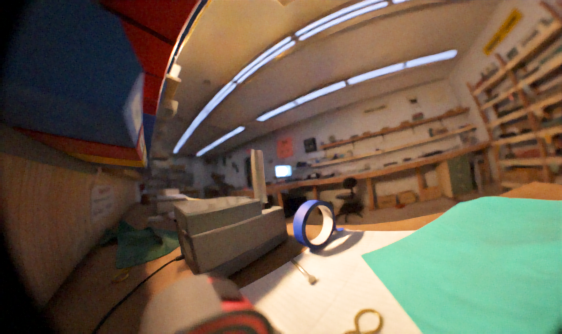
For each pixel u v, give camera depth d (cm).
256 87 219.4
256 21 103.0
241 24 101.5
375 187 284.5
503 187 82.2
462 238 9.2
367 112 318.4
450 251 8.6
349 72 212.8
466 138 178.3
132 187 47.1
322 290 10.1
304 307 7.9
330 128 364.0
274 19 105.5
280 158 434.1
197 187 557.7
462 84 168.9
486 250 5.2
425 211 152.6
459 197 138.8
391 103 289.5
